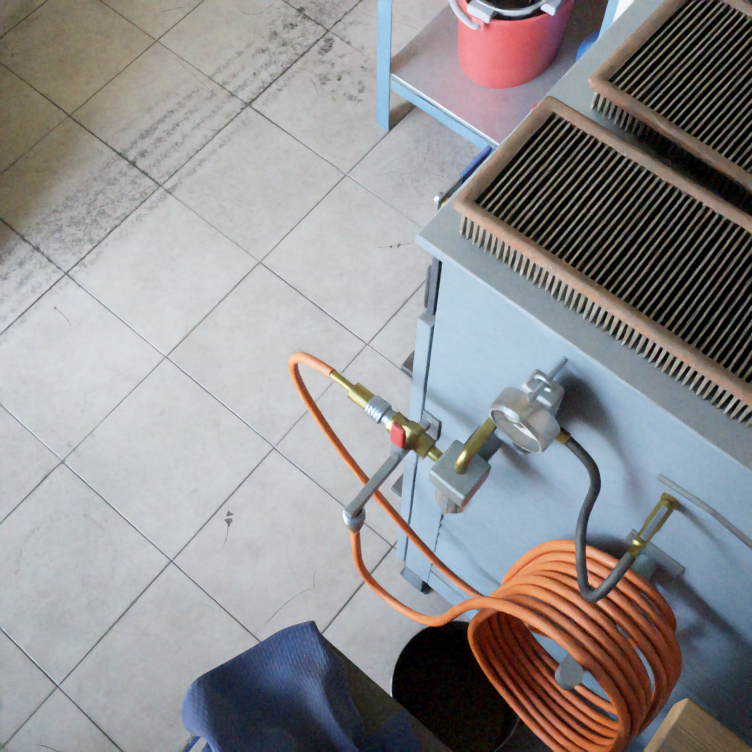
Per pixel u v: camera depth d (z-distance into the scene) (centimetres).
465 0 229.6
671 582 113.1
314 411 139.3
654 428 91.3
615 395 91.9
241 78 258.8
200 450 215.2
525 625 152.7
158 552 205.8
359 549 139.8
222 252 236.4
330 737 109.5
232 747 105.7
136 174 246.4
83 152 249.5
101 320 229.1
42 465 214.3
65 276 234.2
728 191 96.9
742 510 90.9
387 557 204.7
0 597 202.3
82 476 213.1
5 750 189.9
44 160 248.6
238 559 205.0
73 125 253.1
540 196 91.4
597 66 103.8
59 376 223.2
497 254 93.1
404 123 251.9
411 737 110.8
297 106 254.7
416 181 244.3
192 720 108.7
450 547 164.8
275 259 235.4
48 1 271.2
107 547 206.4
